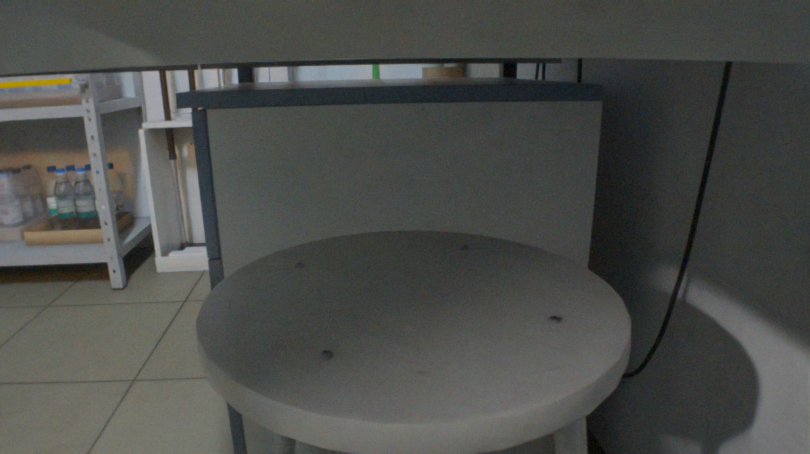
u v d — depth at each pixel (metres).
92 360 1.159
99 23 0.219
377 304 0.372
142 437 0.909
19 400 1.005
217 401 1.016
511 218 0.661
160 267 1.676
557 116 0.629
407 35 0.232
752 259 0.519
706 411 0.596
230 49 0.227
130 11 0.218
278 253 0.477
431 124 0.619
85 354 1.184
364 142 0.619
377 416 0.251
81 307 1.429
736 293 0.544
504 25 0.234
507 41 0.236
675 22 0.240
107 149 1.818
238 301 0.379
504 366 0.291
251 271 0.436
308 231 0.643
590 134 0.639
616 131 0.790
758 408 0.512
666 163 0.665
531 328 0.333
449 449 0.250
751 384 0.522
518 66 1.222
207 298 0.385
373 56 0.233
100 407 0.991
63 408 0.985
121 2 0.217
